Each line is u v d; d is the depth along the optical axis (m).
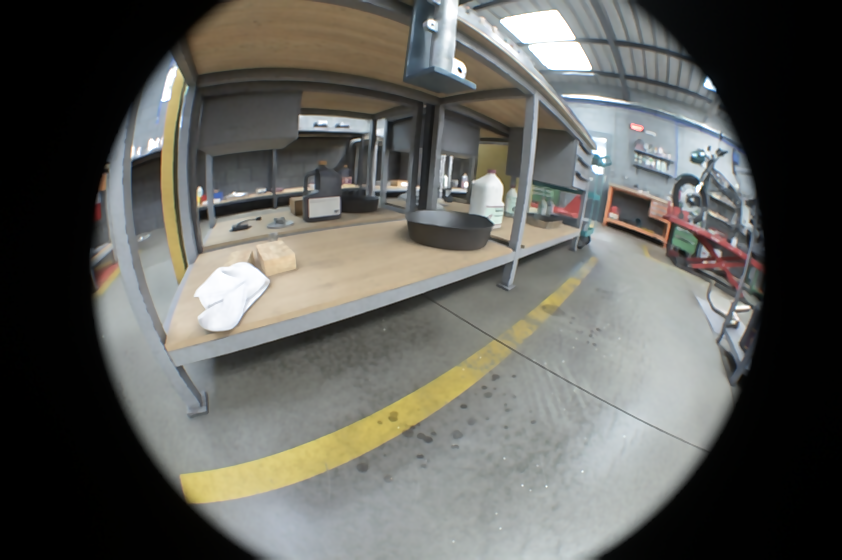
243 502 0.155
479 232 0.807
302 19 0.283
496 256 0.838
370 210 1.379
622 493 0.182
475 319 0.779
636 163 3.278
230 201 2.068
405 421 0.412
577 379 0.515
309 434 0.343
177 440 0.181
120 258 0.132
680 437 0.224
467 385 0.514
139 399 0.180
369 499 0.246
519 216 0.890
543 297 0.955
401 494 0.263
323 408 0.409
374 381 0.504
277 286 0.485
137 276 0.169
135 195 1.206
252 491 0.186
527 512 0.216
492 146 2.220
